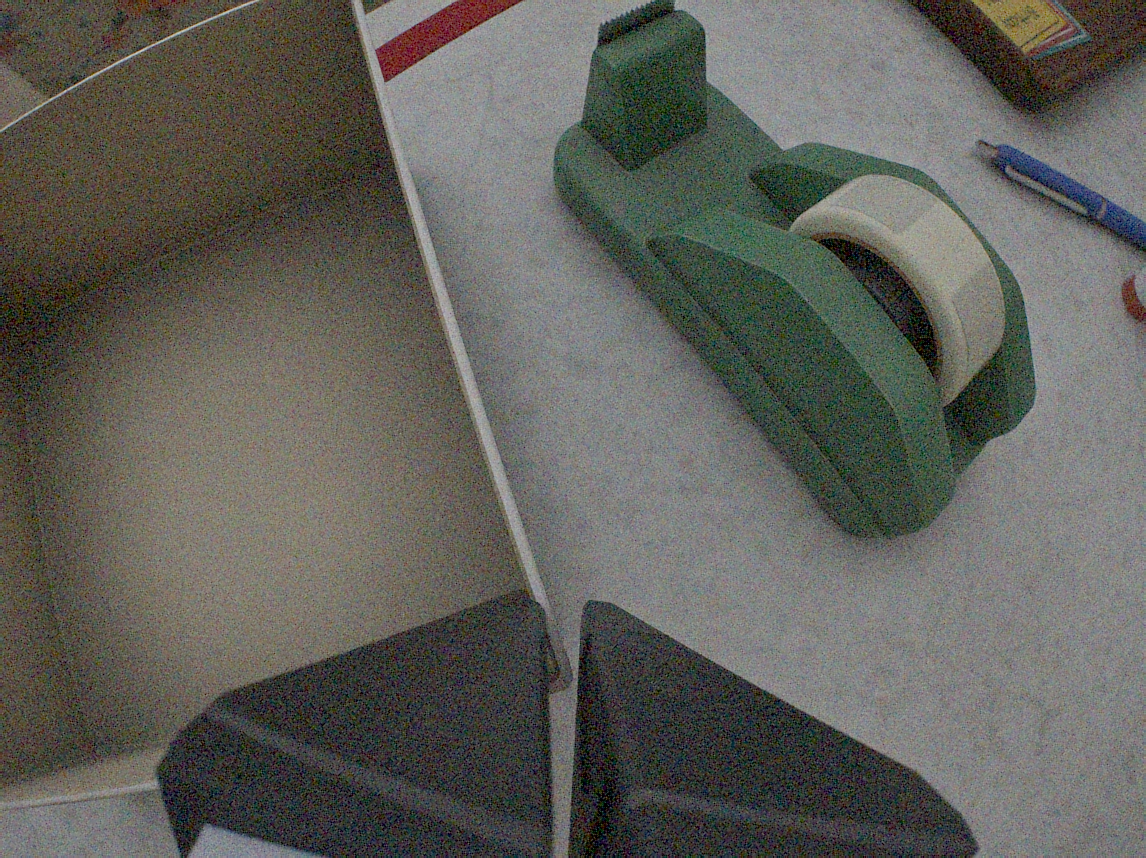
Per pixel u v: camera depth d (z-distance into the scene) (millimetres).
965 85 212
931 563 176
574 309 189
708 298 164
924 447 132
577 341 187
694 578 175
